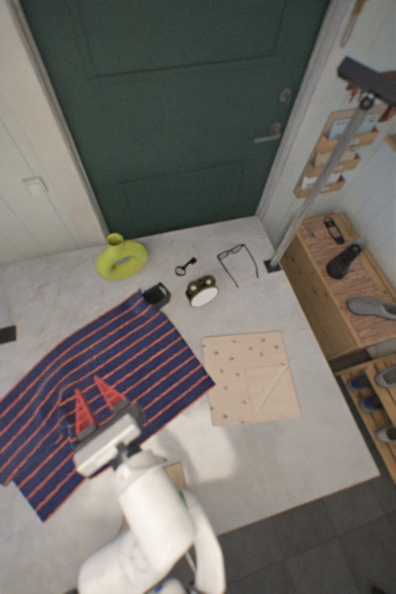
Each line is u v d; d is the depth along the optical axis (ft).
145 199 4.295
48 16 2.235
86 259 3.630
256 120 3.631
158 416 2.856
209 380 2.993
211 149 3.829
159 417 2.852
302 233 5.294
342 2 2.616
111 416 2.838
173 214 4.793
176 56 2.735
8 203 3.416
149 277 3.555
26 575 2.312
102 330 3.218
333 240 5.254
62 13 2.243
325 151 3.951
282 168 4.272
